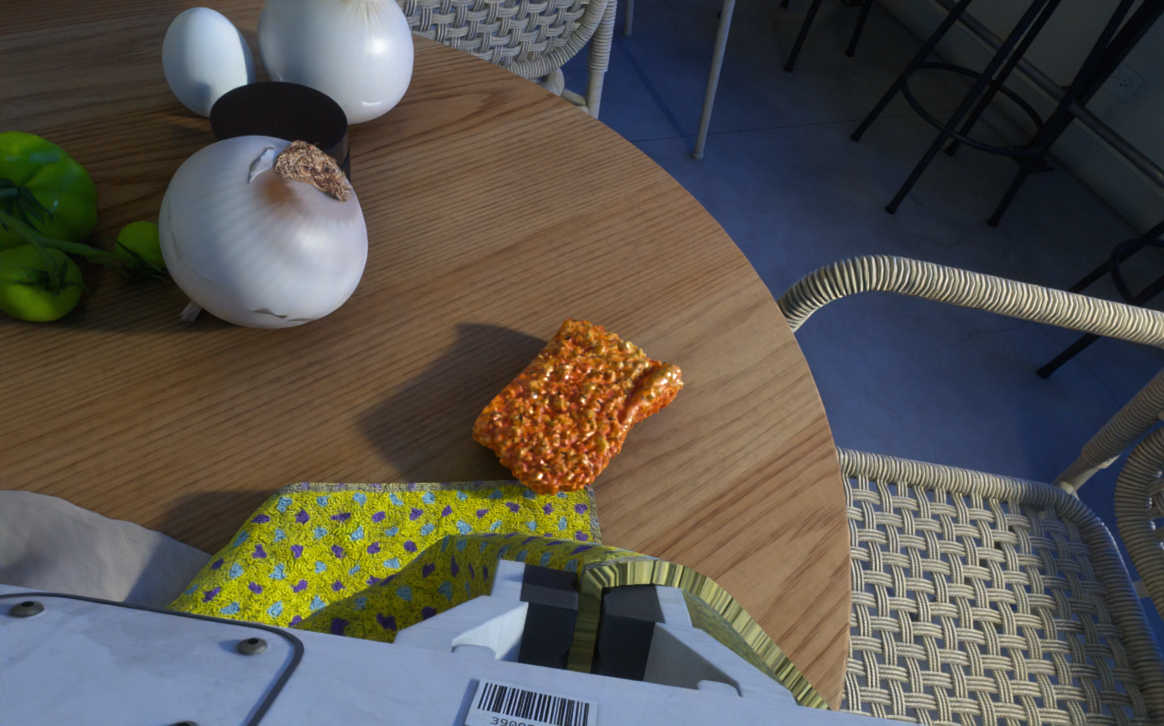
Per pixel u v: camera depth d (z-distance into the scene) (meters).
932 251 1.774
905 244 1.768
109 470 0.277
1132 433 0.730
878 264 0.590
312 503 0.273
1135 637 0.689
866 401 1.427
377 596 0.208
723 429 0.351
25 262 0.288
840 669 0.292
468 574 0.198
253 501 0.282
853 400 1.422
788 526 0.326
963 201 1.940
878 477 0.744
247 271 0.277
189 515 0.273
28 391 0.289
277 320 0.299
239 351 0.320
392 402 0.321
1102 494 1.413
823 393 1.416
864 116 2.100
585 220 0.421
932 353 1.553
